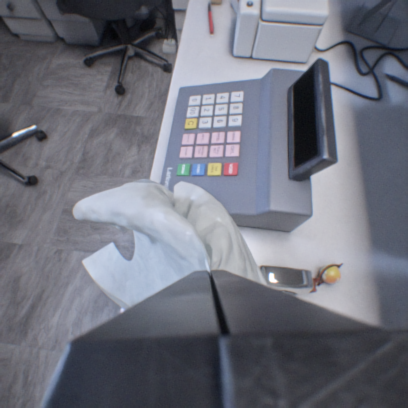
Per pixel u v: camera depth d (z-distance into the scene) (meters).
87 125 1.500
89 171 1.385
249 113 0.490
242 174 0.443
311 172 0.369
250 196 0.423
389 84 0.612
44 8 1.518
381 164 0.530
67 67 1.678
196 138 0.499
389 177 0.519
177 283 0.080
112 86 1.613
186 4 1.370
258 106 0.492
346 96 0.599
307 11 0.527
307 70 0.419
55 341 1.080
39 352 1.065
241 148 0.464
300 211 0.382
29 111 1.542
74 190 1.343
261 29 0.569
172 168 0.485
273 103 0.459
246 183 0.434
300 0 0.538
